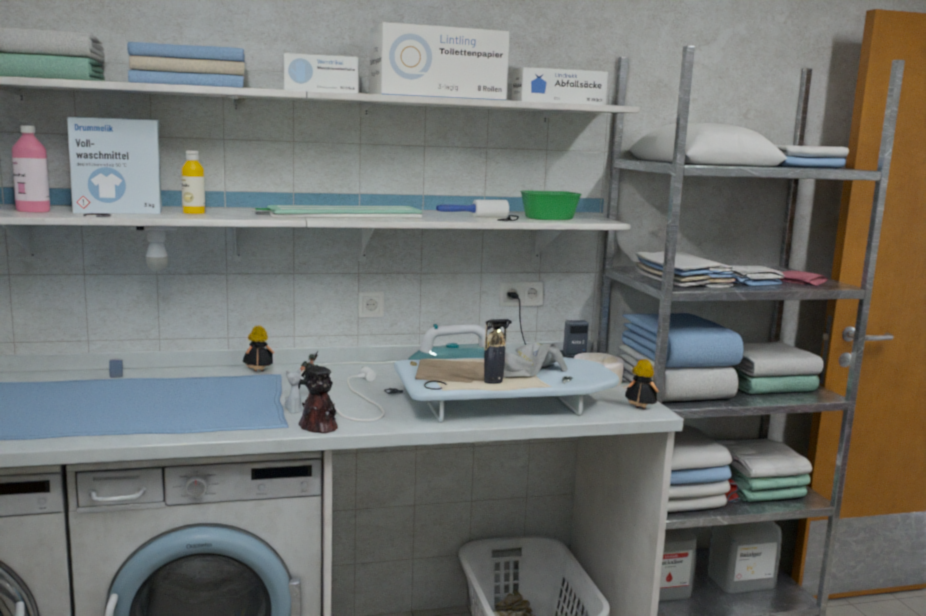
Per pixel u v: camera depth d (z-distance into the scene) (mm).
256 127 2480
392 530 2862
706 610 2766
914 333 2948
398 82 2300
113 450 1927
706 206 2891
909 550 3153
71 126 2198
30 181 2203
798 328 3084
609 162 2773
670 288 2421
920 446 3062
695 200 2876
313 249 2596
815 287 2591
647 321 2691
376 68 2355
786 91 2870
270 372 2544
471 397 2137
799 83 2875
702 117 2817
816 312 3088
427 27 2289
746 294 2485
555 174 2729
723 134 2434
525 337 2826
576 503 2978
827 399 2673
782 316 3025
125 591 2038
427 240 2675
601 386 2247
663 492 2352
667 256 2399
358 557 2853
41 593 2038
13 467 1959
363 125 2552
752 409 2577
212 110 2441
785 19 2813
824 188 2985
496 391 2153
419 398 2107
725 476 2646
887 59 2693
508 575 3007
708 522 2627
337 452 2755
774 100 2866
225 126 2459
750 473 2723
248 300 2582
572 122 2706
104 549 2052
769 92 2856
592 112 2572
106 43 2346
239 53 2179
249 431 2055
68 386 2327
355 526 2826
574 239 2793
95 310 2482
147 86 2111
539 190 2617
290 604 2162
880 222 2541
